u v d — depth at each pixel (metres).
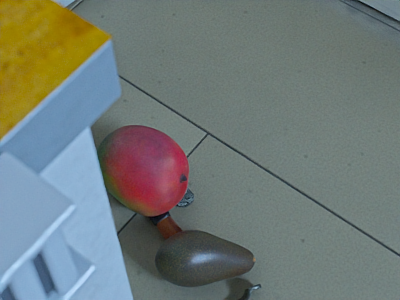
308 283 1.010
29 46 0.281
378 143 1.130
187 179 1.041
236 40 1.253
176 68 1.224
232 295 1.004
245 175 1.107
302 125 1.153
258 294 1.004
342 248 1.037
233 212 1.074
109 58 0.286
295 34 1.256
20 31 0.285
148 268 1.030
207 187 1.098
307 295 1.001
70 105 0.280
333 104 1.173
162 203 1.013
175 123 1.163
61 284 0.265
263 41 1.250
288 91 1.190
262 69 1.217
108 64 0.288
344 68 1.212
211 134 1.151
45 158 0.282
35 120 0.267
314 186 1.093
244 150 1.131
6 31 0.285
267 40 1.251
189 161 1.124
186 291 1.009
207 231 1.058
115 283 0.405
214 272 0.979
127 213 1.078
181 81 1.209
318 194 1.085
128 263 1.035
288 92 1.189
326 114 1.163
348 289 1.003
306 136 1.142
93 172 0.336
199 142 1.144
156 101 1.189
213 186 1.098
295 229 1.055
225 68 1.221
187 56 1.237
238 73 1.214
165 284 1.016
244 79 1.207
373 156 1.118
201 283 0.982
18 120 0.262
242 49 1.242
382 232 1.048
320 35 1.253
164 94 1.195
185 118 1.170
